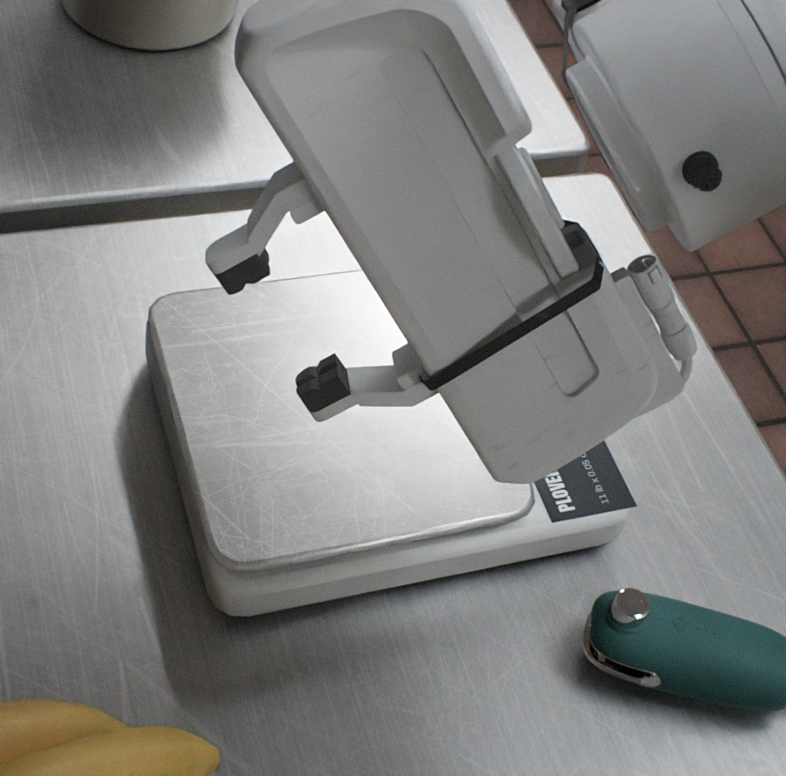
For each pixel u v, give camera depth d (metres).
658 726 0.657
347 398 0.482
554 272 0.455
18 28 0.919
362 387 0.484
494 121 0.416
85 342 0.753
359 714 0.636
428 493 0.663
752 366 2.086
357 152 0.426
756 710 0.655
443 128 0.428
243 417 0.674
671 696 0.669
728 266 2.225
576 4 0.463
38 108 0.870
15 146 0.844
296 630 0.659
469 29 0.401
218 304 0.720
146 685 0.628
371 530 0.644
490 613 0.683
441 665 0.659
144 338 0.762
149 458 0.710
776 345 2.124
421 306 0.456
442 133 0.428
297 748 0.620
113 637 0.641
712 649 0.643
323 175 0.429
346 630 0.663
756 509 0.754
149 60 0.919
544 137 0.935
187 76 0.915
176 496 0.697
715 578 0.719
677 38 0.409
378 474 0.665
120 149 0.858
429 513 0.655
